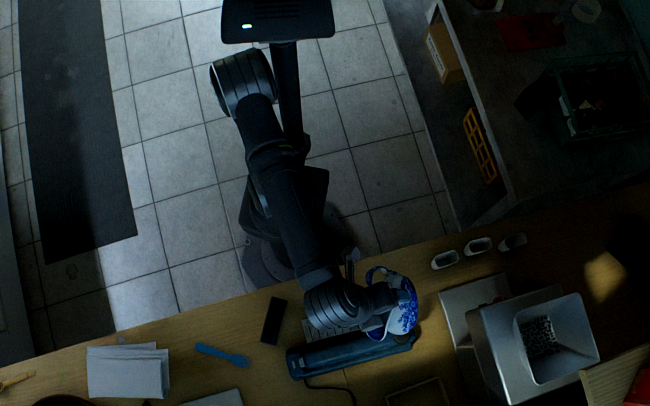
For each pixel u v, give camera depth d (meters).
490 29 1.549
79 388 1.285
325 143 2.336
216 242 2.217
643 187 1.593
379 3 2.462
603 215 1.559
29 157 2.127
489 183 2.166
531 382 1.120
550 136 1.531
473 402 1.434
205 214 2.223
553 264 1.515
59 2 2.227
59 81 2.186
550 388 1.124
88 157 2.170
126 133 2.211
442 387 1.389
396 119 2.398
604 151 1.553
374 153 2.363
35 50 2.183
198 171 2.240
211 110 2.280
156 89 2.254
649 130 1.590
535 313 1.080
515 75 1.541
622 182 1.852
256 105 0.821
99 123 2.194
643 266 1.468
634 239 1.467
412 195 2.364
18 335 1.841
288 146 0.851
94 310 2.104
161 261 2.172
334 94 2.370
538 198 2.235
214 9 2.339
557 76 1.405
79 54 2.215
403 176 2.369
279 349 1.378
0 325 1.725
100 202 2.157
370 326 0.941
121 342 1.284
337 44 2.403
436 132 2.204
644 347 0.807
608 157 1.553
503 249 1.454
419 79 2.224
